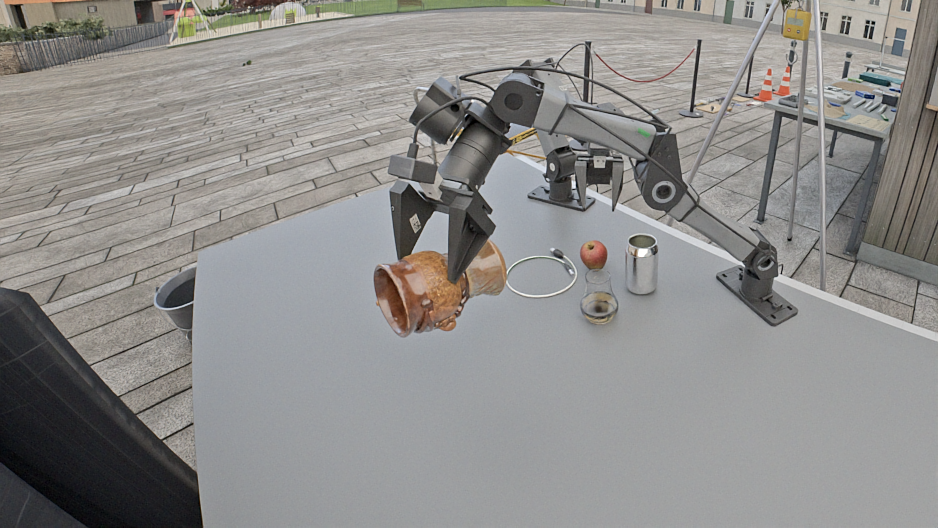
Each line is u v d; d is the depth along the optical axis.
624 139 0.506
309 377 0.360
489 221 0.439
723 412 0.551
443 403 0.437
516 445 0.420
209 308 0.334
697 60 4.637
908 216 2.147
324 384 0.365
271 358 0.344
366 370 0.426
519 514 0.332
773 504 0.417
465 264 0.413
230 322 0.343
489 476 0.365
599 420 0.495
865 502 0.425
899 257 2.227
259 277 0.462
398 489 0.293
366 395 0.389
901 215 2.163
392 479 0.300
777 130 2.409
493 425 0.436
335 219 0.724
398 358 0.474
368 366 0.434
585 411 0.504
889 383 0.639
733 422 0.536
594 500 0.380
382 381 0.424
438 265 0.392
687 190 0.589
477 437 0.410
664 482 0.426
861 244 2.310
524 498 0.354
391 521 0.252
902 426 0.551
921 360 0.698
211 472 0.156
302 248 0.592
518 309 0.662
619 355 0.620
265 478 0.198
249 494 0.170
